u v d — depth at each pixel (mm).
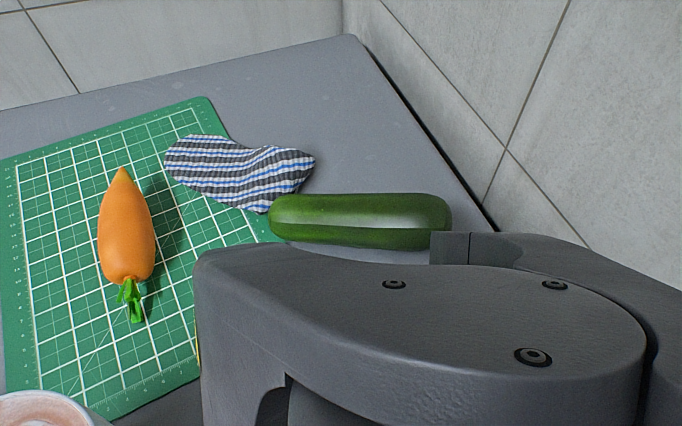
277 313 66
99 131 438
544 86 292
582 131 273
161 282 336
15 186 395
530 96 309
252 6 580
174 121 446
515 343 54
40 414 196
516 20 298
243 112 458
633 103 233
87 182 397
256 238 360
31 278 338
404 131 439
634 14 218
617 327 59
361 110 459
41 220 372
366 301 68
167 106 460
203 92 478
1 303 326
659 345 54
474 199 432
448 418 50
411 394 51
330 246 358
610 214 271
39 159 415
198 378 295
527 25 290
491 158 381
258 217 373
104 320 317
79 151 421
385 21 503
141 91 480
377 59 562
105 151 421
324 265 87
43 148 424
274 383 69
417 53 452
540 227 344
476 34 346
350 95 473
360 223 324
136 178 400
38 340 309
